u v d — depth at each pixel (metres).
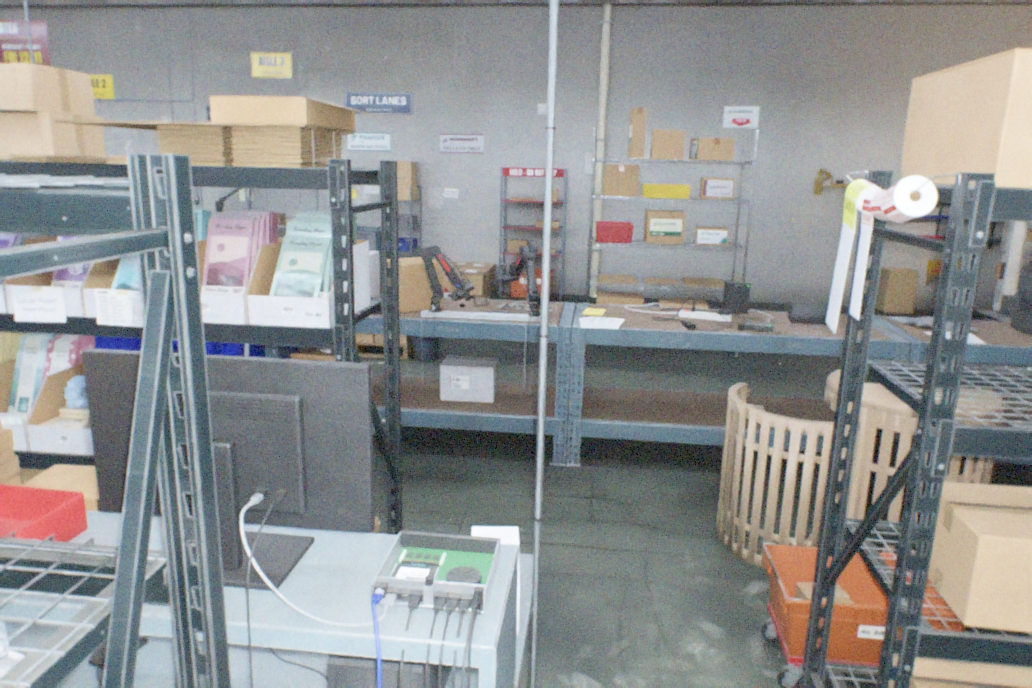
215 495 1.062
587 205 10.413
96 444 1.277
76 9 10.644
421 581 1.186
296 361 1.201
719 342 4.326
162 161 0.959
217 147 2.469
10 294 2.641
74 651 0.884
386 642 1.106
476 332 4.489
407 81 10.320
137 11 10.546
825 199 10.016
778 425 3.189
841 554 2.249
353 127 2.894
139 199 0.932
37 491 1.402
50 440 2.775
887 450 3.036
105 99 10.875
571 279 10.679
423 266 4.712
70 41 10.761
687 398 5.020
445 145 10.450
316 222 2.716
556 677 2.705
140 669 1.547
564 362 4.466
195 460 1.008
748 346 4.311
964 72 1.749
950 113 1.805
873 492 3.202
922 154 1.957
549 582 3.319
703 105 9.929
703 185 7.085
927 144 1.928
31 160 2.506
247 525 1.430
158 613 1.149
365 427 1.209
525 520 3.892
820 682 2.453
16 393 3.058
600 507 4.058
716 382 6.472
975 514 1.882
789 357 7.387
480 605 1.153
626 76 9.962
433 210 10.690
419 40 10.175
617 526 3.848
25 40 10.835
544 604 3.152
